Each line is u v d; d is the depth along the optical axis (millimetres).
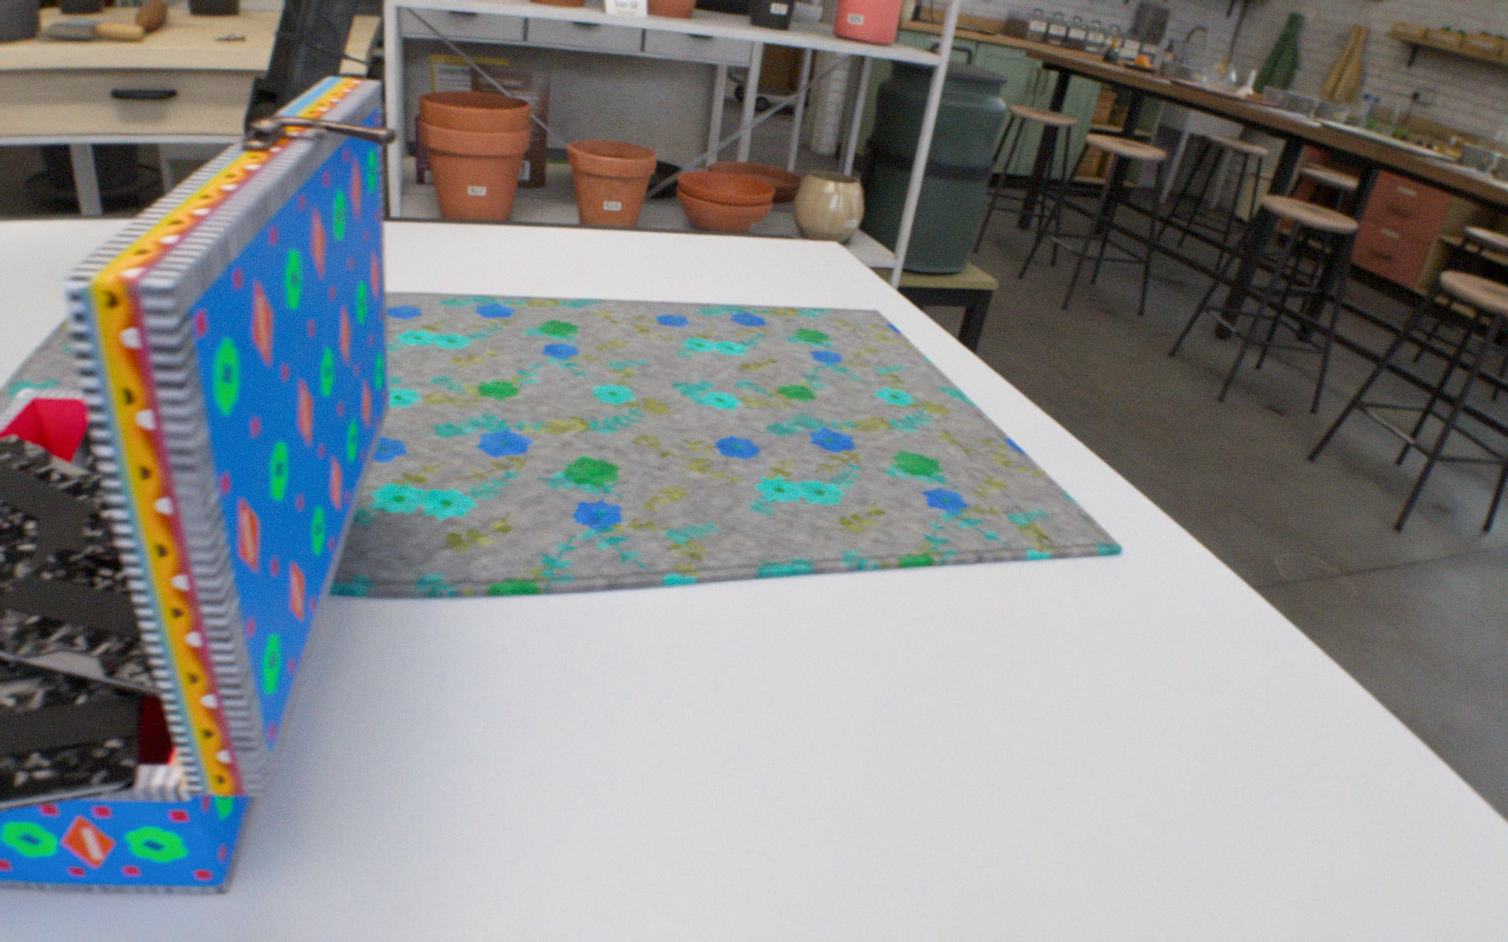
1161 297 4005
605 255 934
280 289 257
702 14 1772
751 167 2286
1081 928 324
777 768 373
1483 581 2154
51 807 250
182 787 256
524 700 385
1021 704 427
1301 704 454
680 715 391
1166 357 3277
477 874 310
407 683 384
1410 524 2376
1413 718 1639
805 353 765
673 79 3711
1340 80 5401
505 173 1590
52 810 251
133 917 271
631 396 646
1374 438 2903
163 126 1337
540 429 585
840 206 1809
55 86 1250
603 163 1597
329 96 343
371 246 392
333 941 279
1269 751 420
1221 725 432
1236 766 408
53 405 424
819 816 354
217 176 239
